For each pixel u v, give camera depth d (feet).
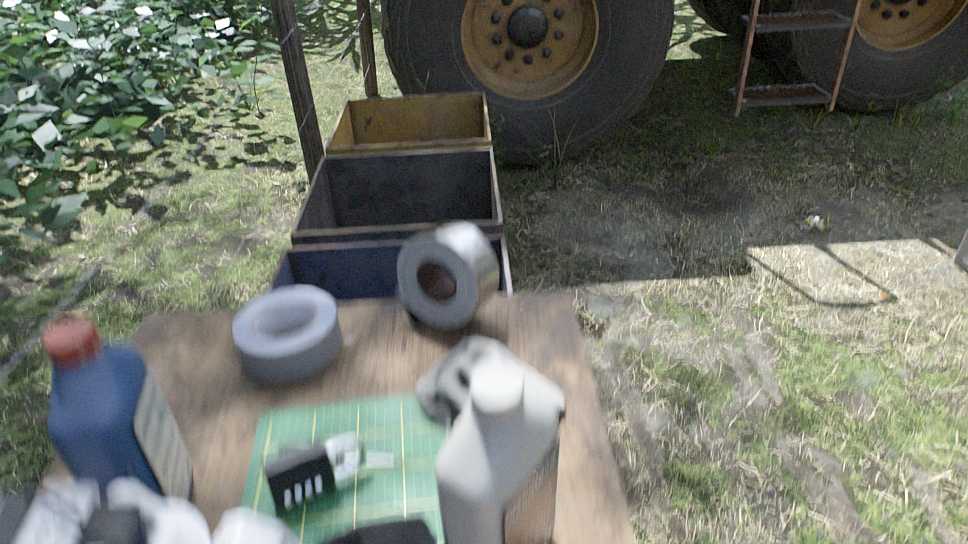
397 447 2.289
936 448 5.569
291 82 8.061
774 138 11.282
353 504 2.098
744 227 8.803
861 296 7.405
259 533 1.430
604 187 9.990
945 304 7.217
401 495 2.119
